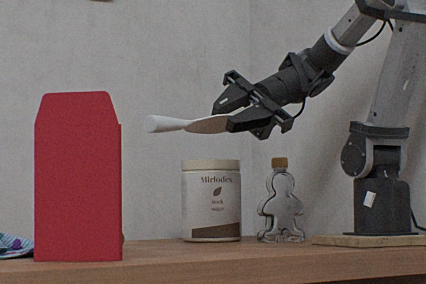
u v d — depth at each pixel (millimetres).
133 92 1751
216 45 1868
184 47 1824
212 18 1867
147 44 1776
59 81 1666
